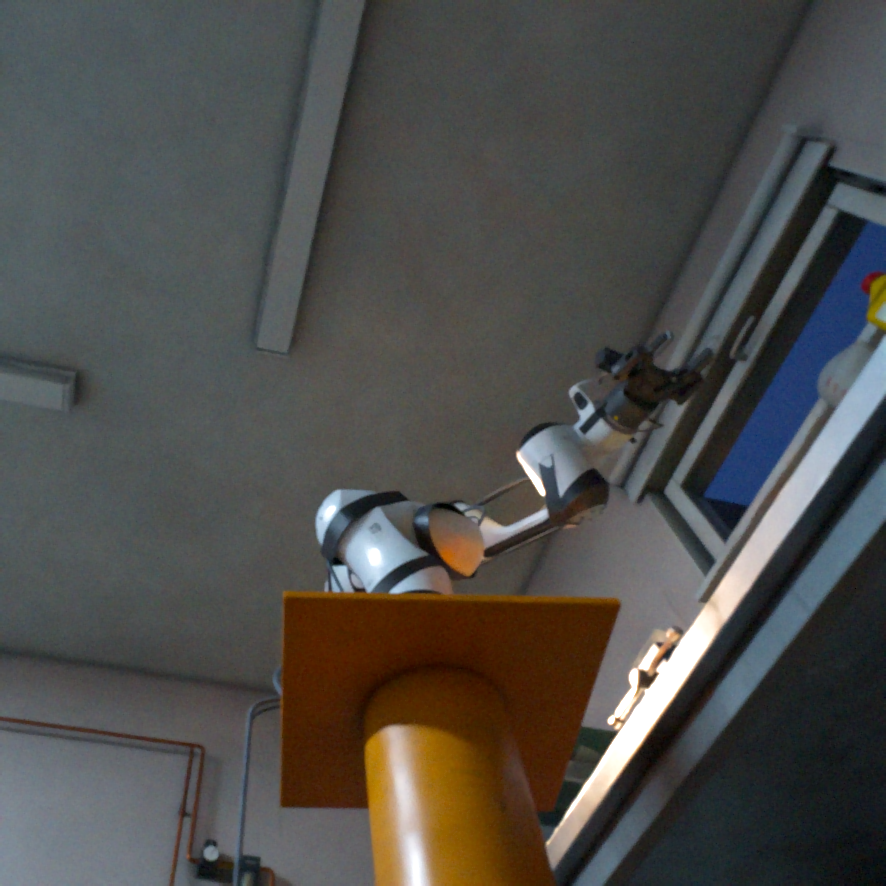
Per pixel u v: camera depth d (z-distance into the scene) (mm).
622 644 2091
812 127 1720
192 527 2614
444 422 2402
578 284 2165
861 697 870
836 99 1661
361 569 1038
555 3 1798
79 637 2888
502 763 705
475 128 1943
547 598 752
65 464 2472
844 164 1602
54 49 1839
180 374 2304
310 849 2515
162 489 2529
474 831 632
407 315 2210
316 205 1962
